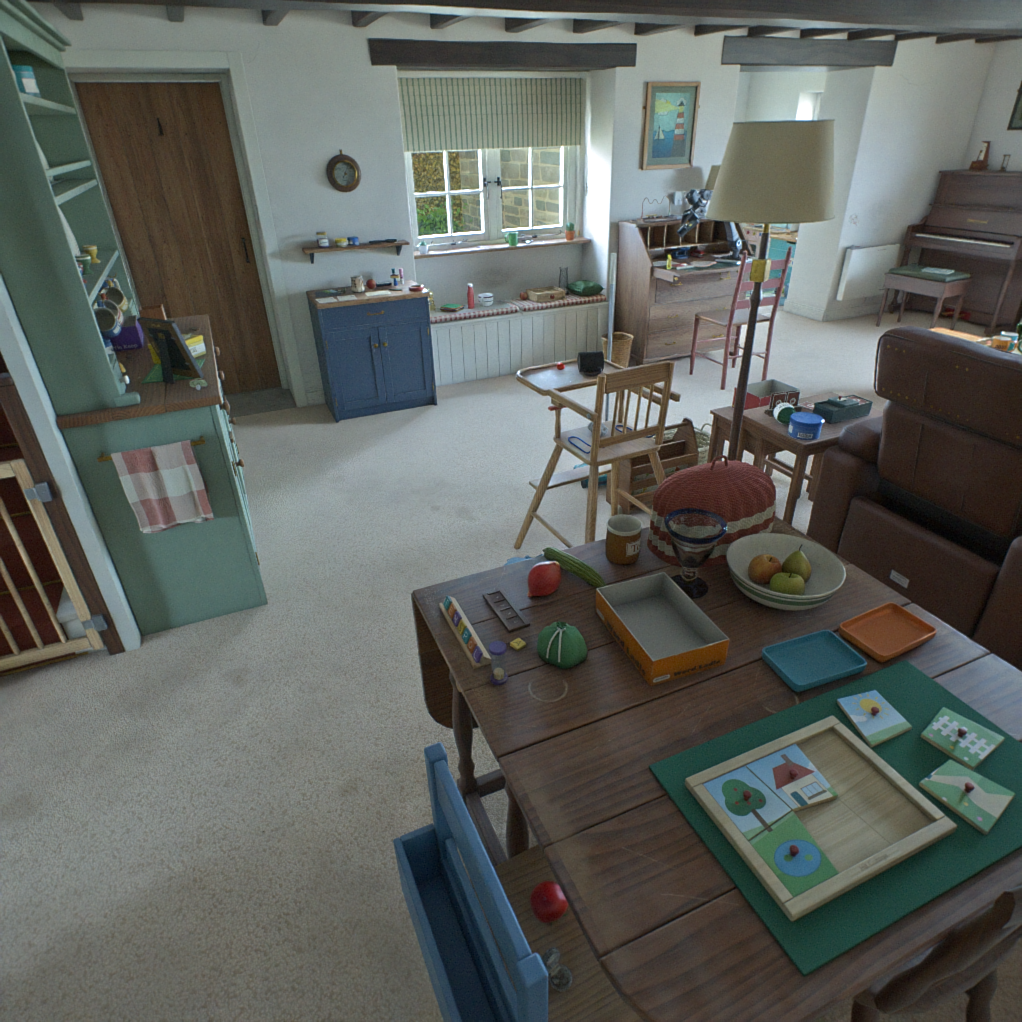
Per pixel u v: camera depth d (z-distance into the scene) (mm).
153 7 3376
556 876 913
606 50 4341
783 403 2785
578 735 1113
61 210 2796
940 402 2059
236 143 4121
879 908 853
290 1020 1403
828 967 800
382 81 3921
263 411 4523
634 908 866
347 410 4334
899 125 5551
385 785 1904
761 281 2316
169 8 3076
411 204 4698
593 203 5033
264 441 4078
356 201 4153
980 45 5519
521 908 1152
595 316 5145
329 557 2939
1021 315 5630
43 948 1541
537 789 1024
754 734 1099
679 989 784
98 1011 1427
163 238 4230
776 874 882
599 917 857
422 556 2928
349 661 2356
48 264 1900
